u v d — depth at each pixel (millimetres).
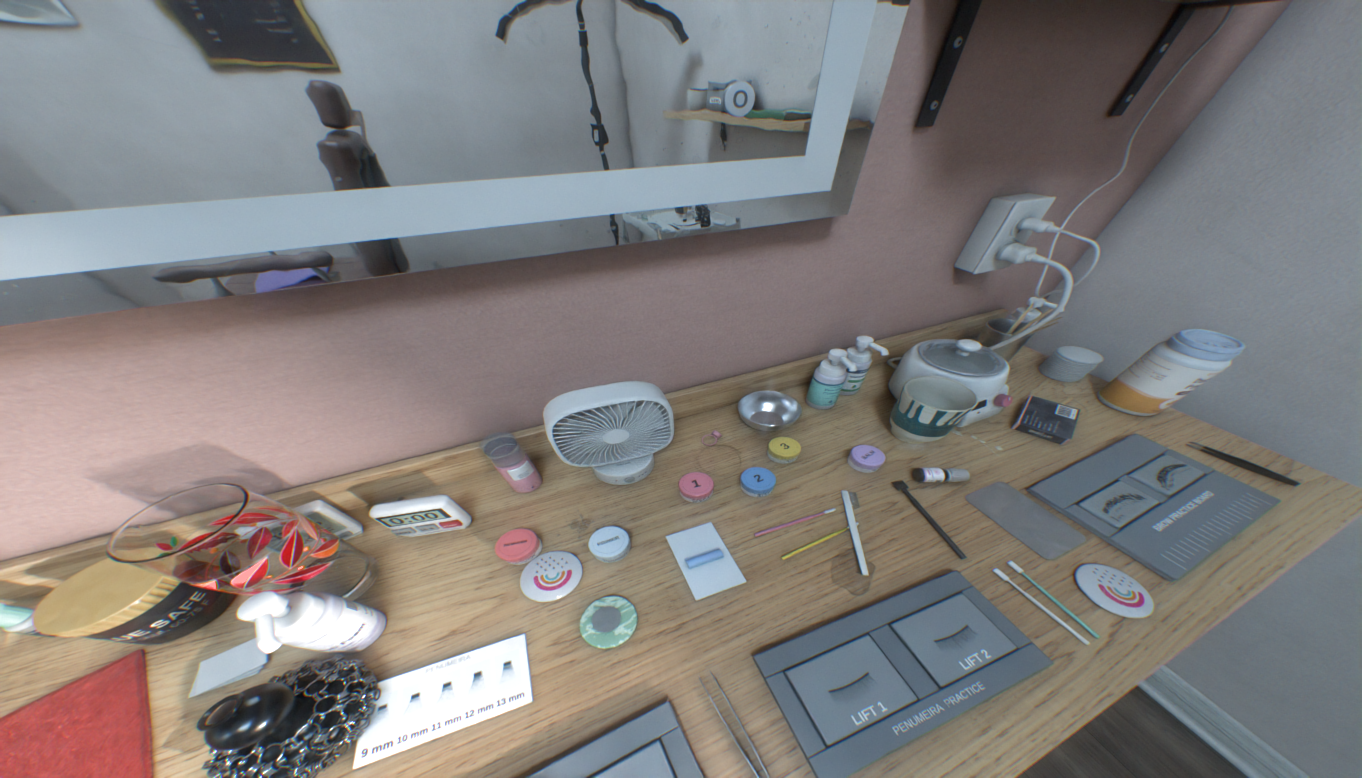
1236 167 541
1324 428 563
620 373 490
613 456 480
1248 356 597
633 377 504
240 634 360
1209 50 470
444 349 377
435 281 329
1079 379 645
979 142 440
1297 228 519
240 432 360
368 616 345
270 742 274
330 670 314
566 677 331
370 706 304
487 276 342
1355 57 445
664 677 330
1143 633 353
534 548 404
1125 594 372
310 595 305
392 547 426
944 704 306
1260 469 490
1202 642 793
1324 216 499
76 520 362
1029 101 425
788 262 462
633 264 387
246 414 350
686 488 460
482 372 412
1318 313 530
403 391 393
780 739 299
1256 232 547
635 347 468
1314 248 514
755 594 384
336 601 319
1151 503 448
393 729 302
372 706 309
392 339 351
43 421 296
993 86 395
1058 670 332
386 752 292
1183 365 510
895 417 522
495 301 362
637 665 338
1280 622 682
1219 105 533
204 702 320
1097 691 320
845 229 458
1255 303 572
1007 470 503
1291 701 711
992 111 416
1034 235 613
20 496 329
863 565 395
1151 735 841
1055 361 642
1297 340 553
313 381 352
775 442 517
